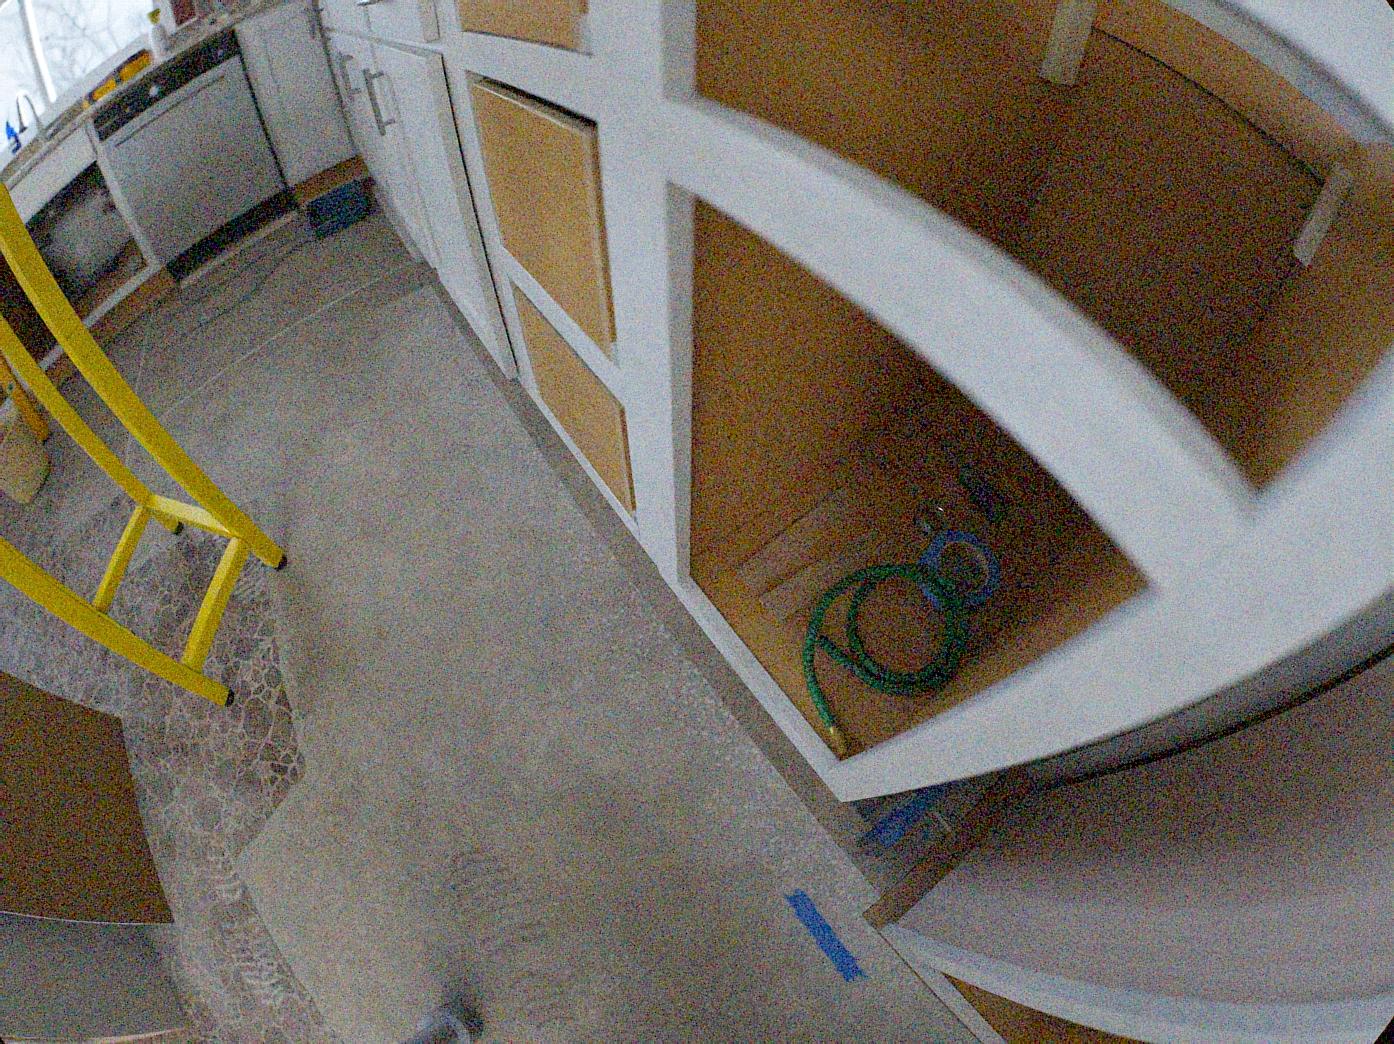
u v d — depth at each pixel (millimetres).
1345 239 145
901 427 839
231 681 769
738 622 679
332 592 876
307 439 1060
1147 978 187
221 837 617
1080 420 145
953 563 718
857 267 194
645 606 883
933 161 404
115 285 1274
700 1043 532
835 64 273
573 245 432
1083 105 431
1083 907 331
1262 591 102
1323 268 184
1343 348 113
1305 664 264
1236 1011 94
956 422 848
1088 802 500
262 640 816
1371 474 59
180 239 1306
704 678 824
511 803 715
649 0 182
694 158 233
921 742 348
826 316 496
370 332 1241
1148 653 153
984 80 348
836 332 528
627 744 769
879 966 588
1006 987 315
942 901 579
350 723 758
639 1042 531
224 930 525
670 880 666
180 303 1433
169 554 895
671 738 776
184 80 892
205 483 668
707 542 716
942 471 797
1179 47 269
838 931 622
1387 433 52
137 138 902
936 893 617
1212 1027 99
